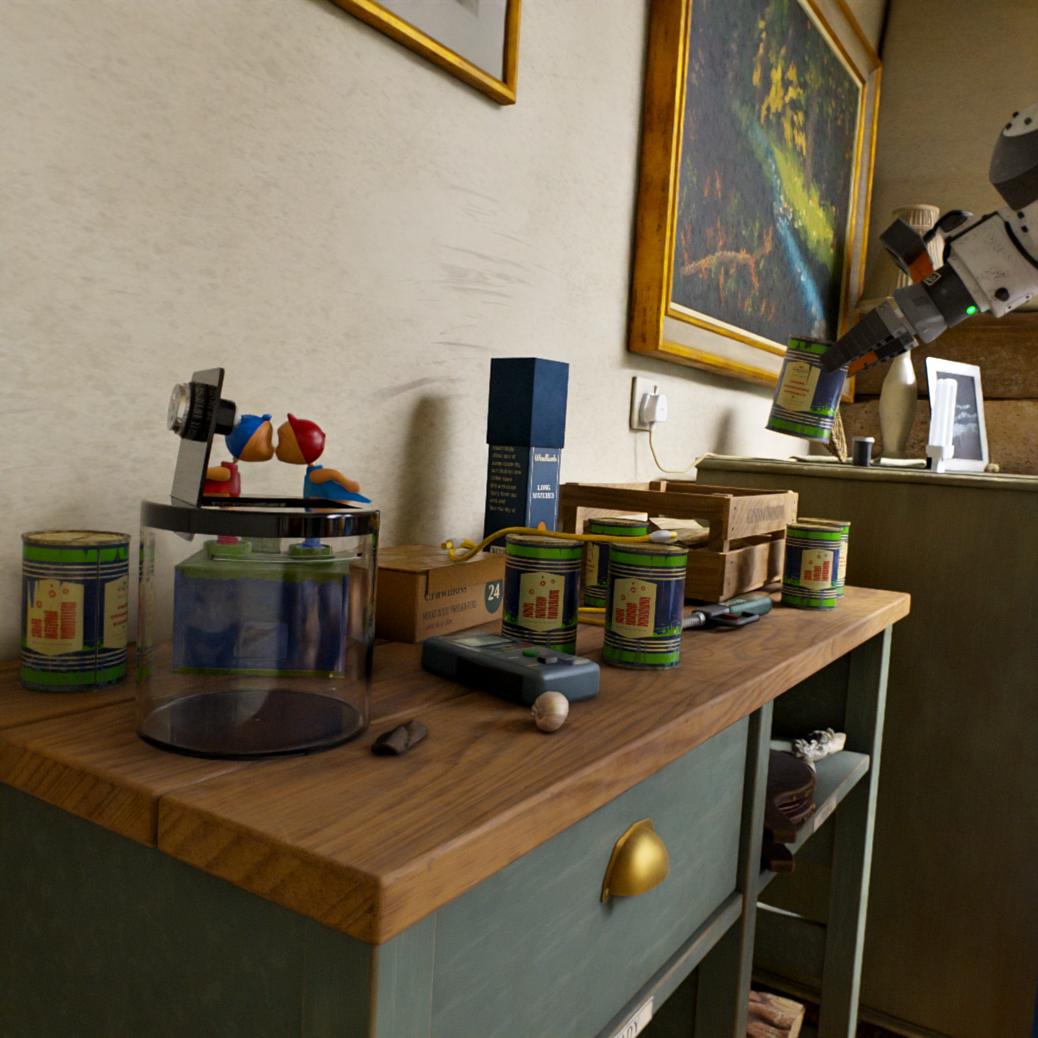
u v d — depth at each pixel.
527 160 1.238
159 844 0.462
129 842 0.528
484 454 1.217
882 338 0.895
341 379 0.985
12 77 0.676
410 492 1.097
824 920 1.573
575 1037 0.620
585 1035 0.632
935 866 1.477
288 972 0.462
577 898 0.603
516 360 1.065
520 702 0.656
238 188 0.852
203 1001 0.498
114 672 0.641
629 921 0.677
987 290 0.873
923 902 1.488
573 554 0.796
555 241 1.315
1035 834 1.400
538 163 1.260
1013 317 2.378
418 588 0.825
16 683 0.637
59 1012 0.572
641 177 1.504
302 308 0.930
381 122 1.000
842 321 2.513
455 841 0.430
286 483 0.933
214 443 0.855
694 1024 0.912
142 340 0.784
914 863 1.493
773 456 2.215
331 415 0.977
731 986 0.890
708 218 1.712
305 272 0.929
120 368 0.769
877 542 1.507
